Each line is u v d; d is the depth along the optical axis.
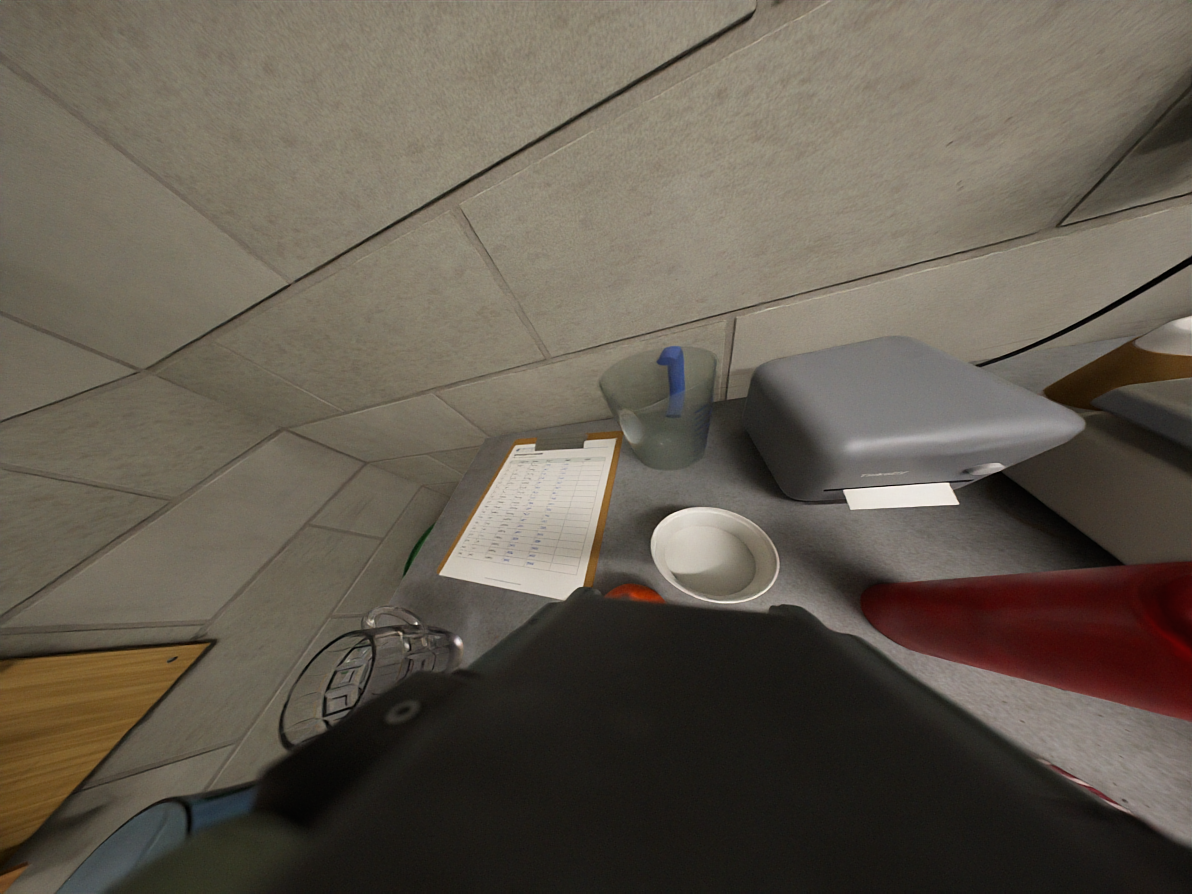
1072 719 0.138
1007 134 0.175
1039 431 0.139
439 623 0.289
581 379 0.405
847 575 0.208
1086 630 0.080
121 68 0.176
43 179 0.231
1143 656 0.071
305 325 0.350
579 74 0.166
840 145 0.184
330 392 0.477
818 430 0.181
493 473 0.455
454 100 0.178
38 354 0.382
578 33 0.154
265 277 0.296
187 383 0.481
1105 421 0.165
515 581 0.292
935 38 0.148
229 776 0.471
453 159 0.203
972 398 0.158
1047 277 0.246
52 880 0.339
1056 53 0.150
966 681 0.156
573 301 0.297
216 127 0.196
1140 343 0.183
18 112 0.196
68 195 0.240
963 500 0.219
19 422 0.365
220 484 0.514
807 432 0.188
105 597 0.397
